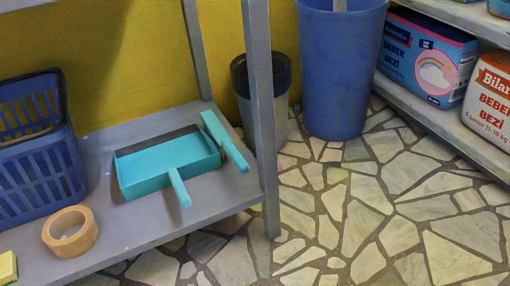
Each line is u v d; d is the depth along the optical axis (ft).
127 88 3.598
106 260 2.410
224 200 2.734
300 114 4.514
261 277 2.866
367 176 3.625
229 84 4.108
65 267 2.372
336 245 3.041
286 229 3.206
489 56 3.132
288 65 3.598
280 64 3.746
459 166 3.638
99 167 3.122
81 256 2.431
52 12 2.939
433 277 2.754
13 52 2.968
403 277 2.774
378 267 2.856
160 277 2.923
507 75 2.979
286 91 3.567
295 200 3.452
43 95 2.984
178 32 3.515
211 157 2.912
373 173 3.651
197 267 2.975
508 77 2.974
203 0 3.449
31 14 2.878
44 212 2.700
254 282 2.839
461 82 3.579
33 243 2.539
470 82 3.369
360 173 3.668
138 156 3.177
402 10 4.066
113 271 2.992
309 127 4.138
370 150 3.921
